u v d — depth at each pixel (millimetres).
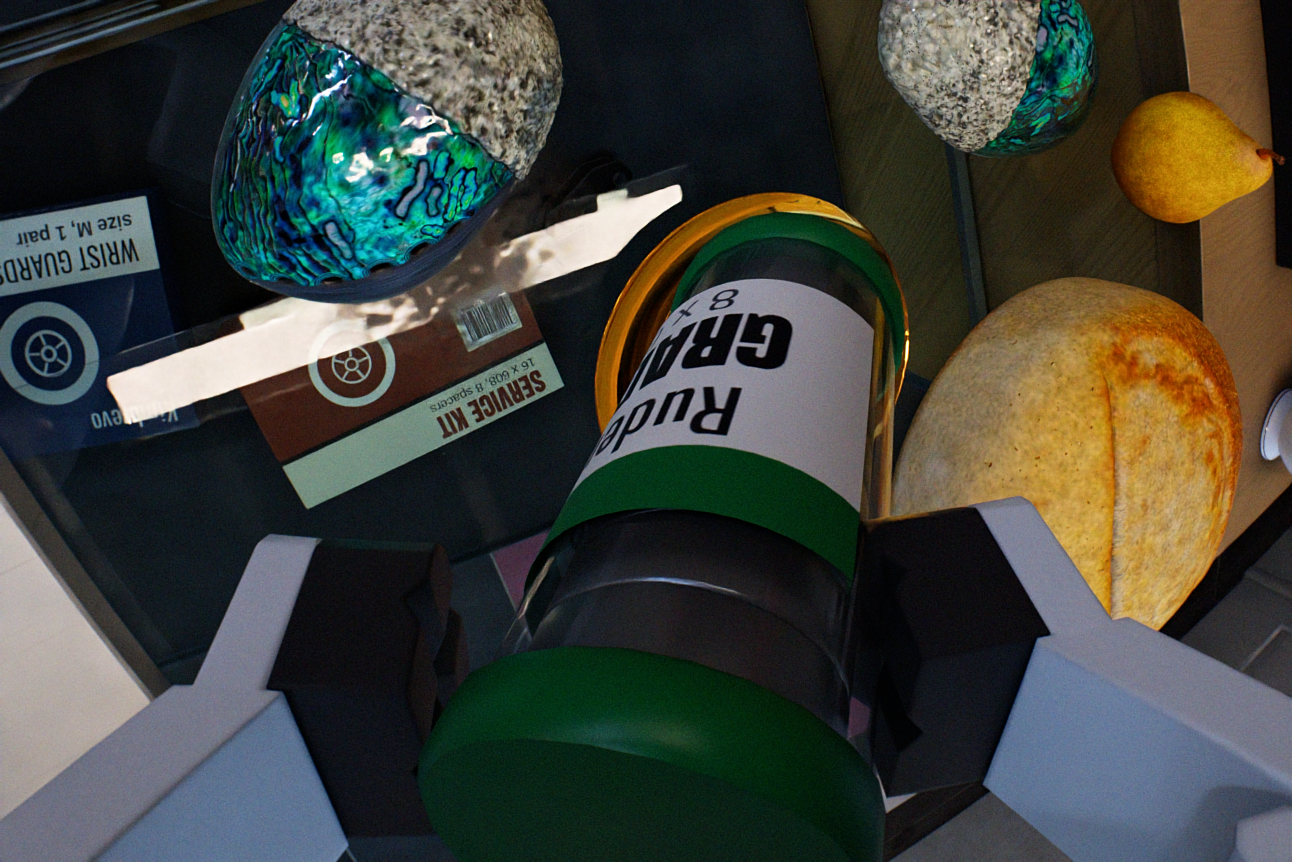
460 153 267
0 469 228
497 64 269
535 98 280
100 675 240
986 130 388
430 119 259
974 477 361
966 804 1973
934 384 409
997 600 54
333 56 250
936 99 377
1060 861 1736
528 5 283
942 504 369
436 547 58
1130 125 432
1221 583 2425
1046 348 376
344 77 249
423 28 256
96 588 251
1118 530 352
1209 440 376
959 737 53
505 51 272
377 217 261
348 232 259
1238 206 532
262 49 264
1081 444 350
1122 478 351
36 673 231
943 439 382
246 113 256
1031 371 371
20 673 229
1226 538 595
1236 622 2313
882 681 59
